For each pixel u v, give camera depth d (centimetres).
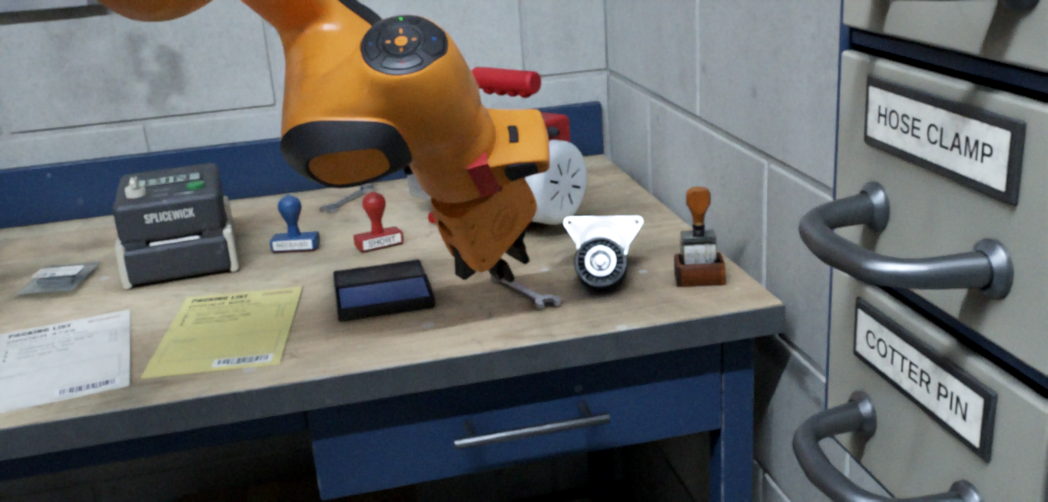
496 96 166.4
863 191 42.1
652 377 111.3
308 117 84.2
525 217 104.2
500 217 100.5
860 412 43.9
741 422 116.1
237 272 128.9
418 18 83.2
